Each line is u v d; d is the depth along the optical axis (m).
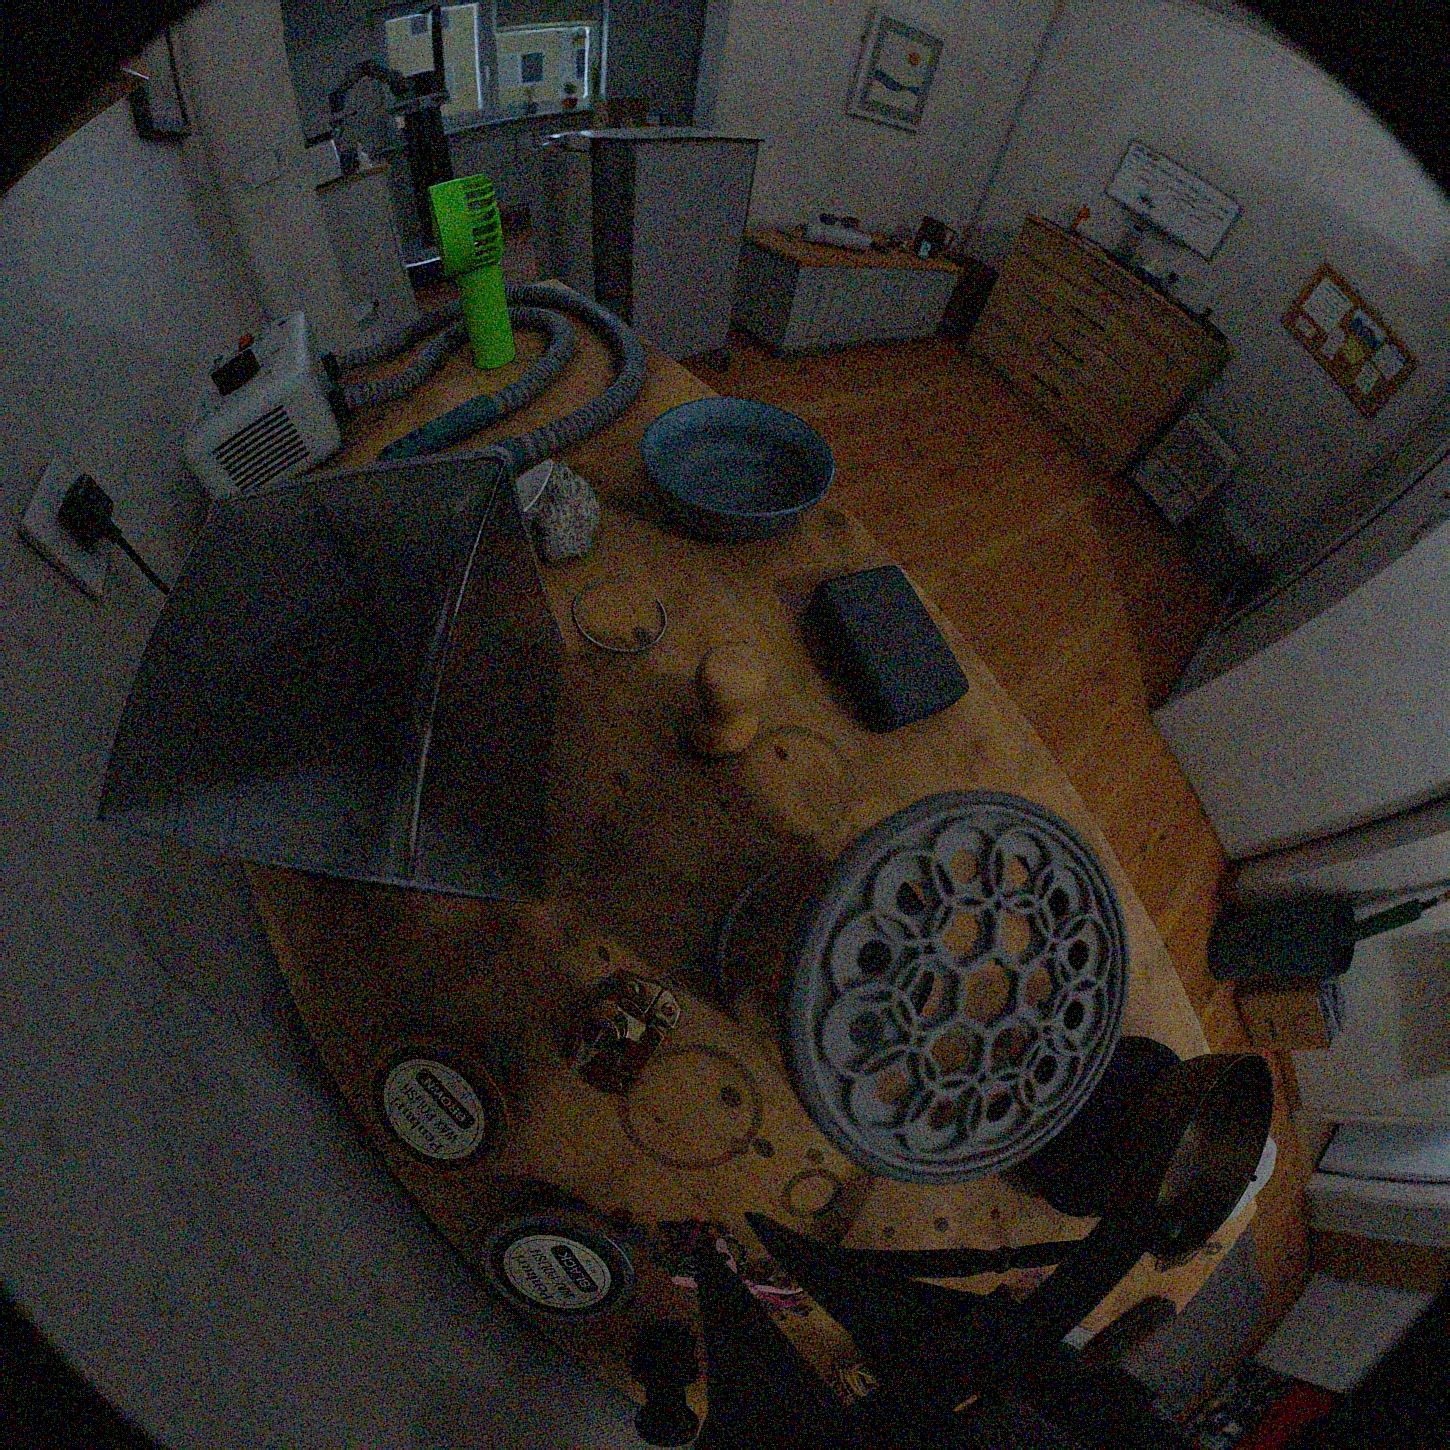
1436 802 0.385
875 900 0.104
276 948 0.208
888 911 0.104
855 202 1.284
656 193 0.795
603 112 1.370
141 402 0.198
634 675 0.287
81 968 0.081
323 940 0.215
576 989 0.228
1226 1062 0.135
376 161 1.280
